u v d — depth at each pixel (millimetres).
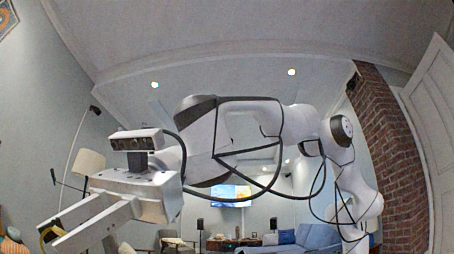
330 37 1276
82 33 1074
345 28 1132
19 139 578
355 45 1275
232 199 222
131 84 1675
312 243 2007
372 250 810
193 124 289
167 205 170
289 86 1751
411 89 832
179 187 210
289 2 1035
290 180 4545
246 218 4185
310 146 496
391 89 1084
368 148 1251
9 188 374
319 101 1948
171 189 186
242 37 1413
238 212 4295
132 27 1203
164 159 256
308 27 1231
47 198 826
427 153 660
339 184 474
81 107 1453
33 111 751
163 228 3215
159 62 1557
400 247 519
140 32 1273
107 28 1133
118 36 1254
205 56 1506
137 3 989
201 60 1489
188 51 1519
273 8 1112
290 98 2196
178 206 199
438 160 500
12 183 425
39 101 819
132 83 1663
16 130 542
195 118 286
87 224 91
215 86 1784
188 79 1679
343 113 1820
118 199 165
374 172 1194
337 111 1975
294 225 3879
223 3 1096
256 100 367
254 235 3645
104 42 1271
